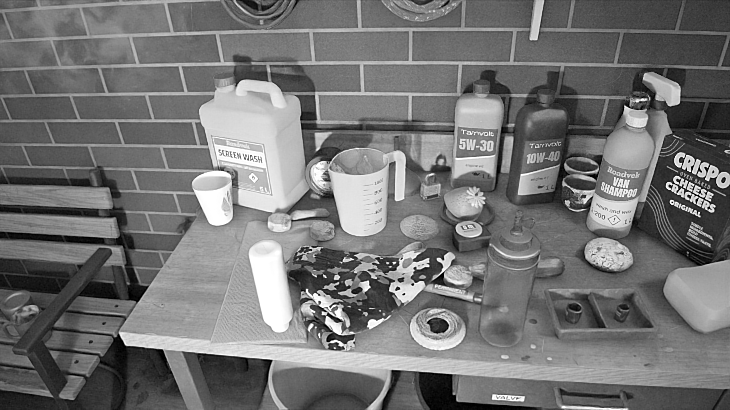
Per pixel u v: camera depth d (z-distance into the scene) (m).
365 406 1.481
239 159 1.073
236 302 0.883
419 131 1.207
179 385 0.988
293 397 1.420
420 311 0.840
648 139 0.883
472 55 1.101
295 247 1.008
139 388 1.758
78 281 1.313
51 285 1.739
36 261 1.679
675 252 0.942
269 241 0.744
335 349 0.782
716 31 0.999
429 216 1.081
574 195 1.034
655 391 0.817
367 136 1.214
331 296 0.851
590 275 0.902
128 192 1.451
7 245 1.486
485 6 1.040
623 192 0.925
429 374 1.353
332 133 1.222
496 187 1.168
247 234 1.049
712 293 0.768
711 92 1.070
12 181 1.490
